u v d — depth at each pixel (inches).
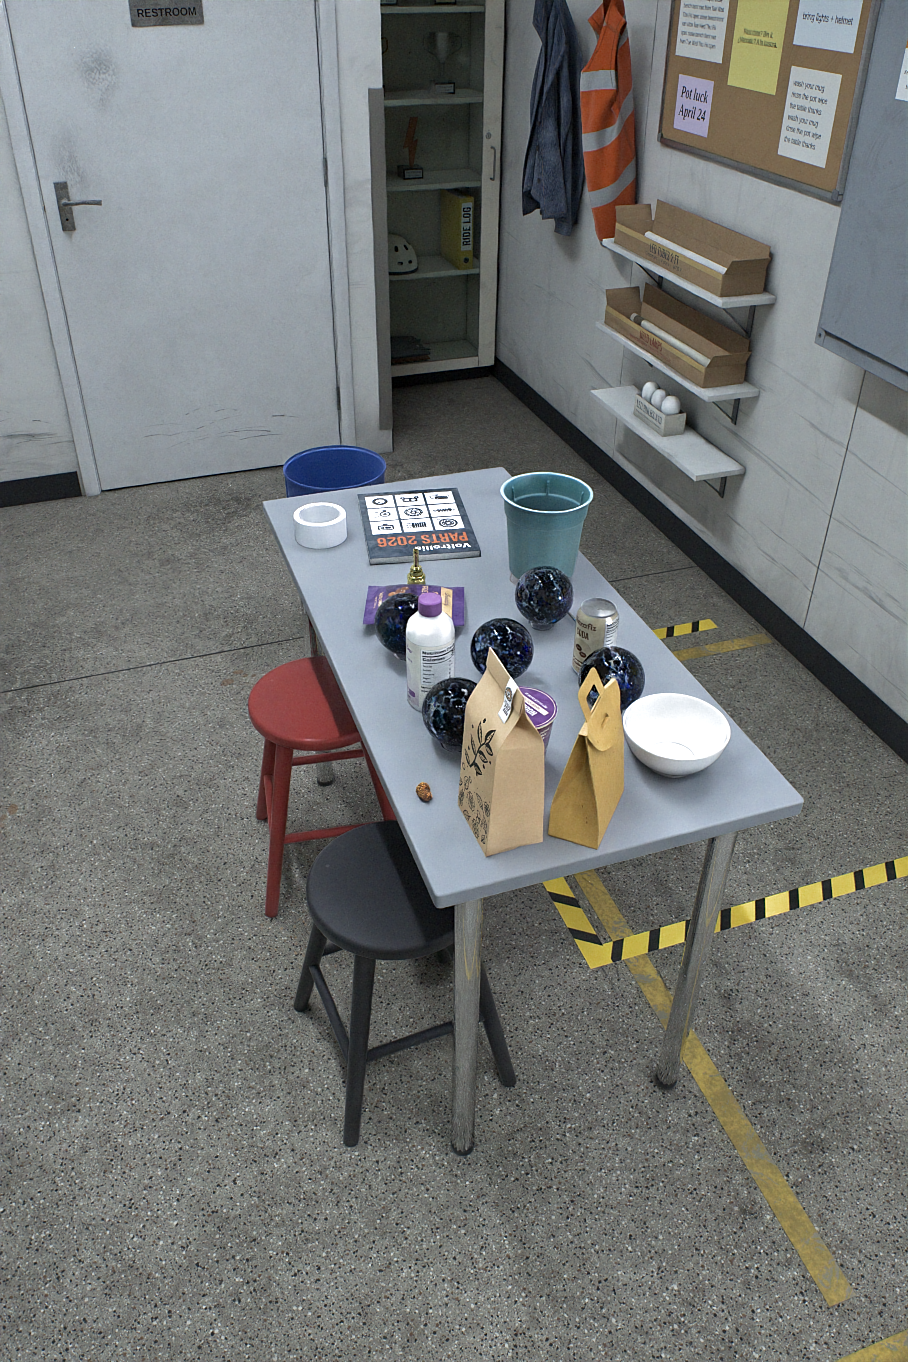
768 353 111.60
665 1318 61.44
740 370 114.66
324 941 73.14
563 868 52.32
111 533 141.52
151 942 84.68
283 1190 67.93
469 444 165.66
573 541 72.29
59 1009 79.31
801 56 96.37
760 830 95.31
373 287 147.46
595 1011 79.40
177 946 84.37
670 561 135.46
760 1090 73.86
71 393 141.64
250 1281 63.18
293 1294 62.58
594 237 143.76
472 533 79.13
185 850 93.15
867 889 89.40
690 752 58.68
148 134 127.27
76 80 121.45
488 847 52.21
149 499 149.87
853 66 90.34
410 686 61.52
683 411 126.57
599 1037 77.52
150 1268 63.74
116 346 140.65
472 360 185.48
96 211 130.33
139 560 135.50
